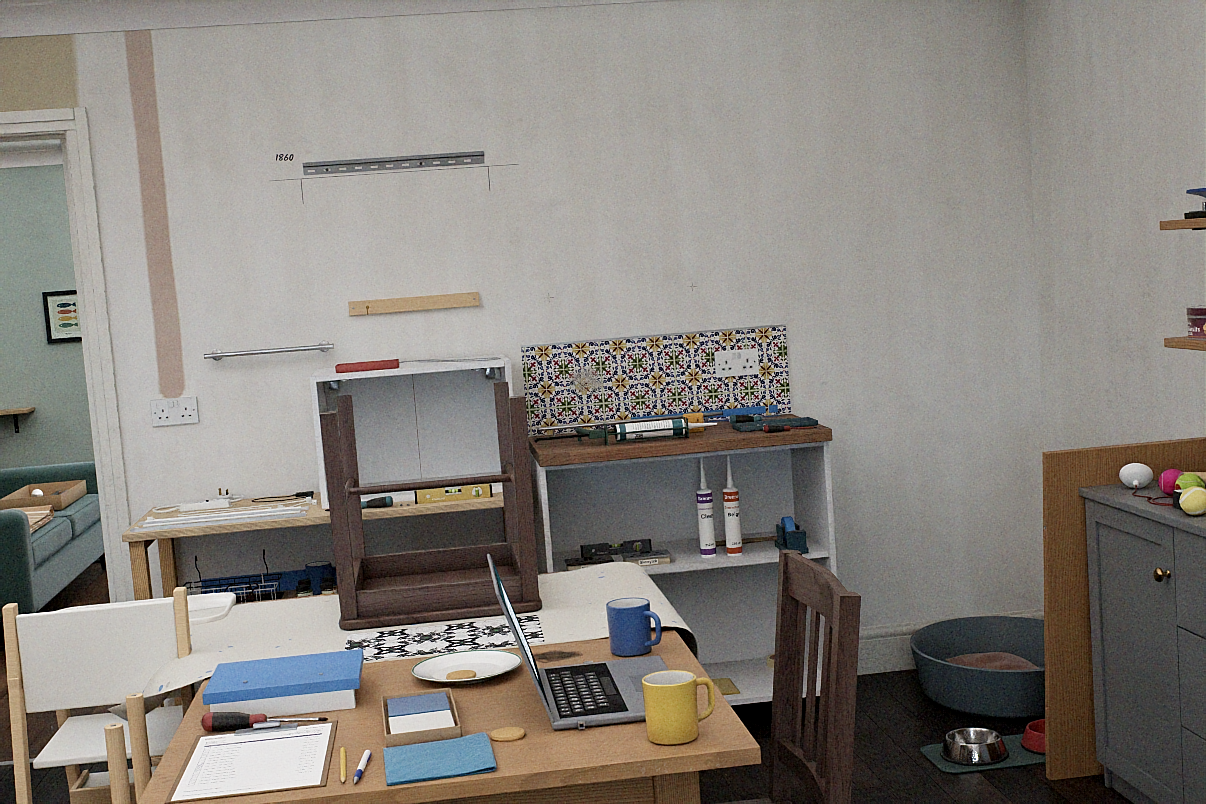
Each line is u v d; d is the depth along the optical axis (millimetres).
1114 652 3796
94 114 4697
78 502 7761
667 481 4989
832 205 5005
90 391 4895
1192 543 3337
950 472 5132
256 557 4873
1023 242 5095
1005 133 5055
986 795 3944
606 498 4969
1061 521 3892
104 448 4776
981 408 5126
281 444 4852
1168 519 3413
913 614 5159
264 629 3175
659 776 2255
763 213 4979
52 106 4680
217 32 4721
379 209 4827
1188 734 3431
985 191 5064
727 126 4940
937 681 4656
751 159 4959
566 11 4846
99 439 4773
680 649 2764
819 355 5042
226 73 4735
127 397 4782
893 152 5014
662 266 4953
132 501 4811
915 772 4154
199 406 4811
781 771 2763
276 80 4755
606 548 4829
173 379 4794
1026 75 5046
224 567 4863
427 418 4856
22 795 2954
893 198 5028
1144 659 3634
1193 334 3721
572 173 4892
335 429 3065
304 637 3076
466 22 4811
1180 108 4062
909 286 5060
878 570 5131
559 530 4959
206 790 2168
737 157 4953
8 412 8906
